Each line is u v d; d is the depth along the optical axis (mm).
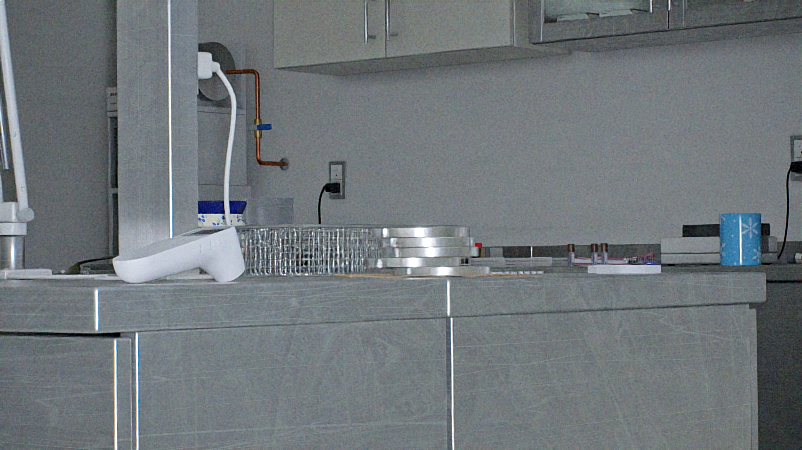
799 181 5160
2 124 2256
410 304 1722
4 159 2260
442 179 5935
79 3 6643
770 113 5217
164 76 1976
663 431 2035
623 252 5438
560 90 5657
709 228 5335
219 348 1539
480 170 5842
